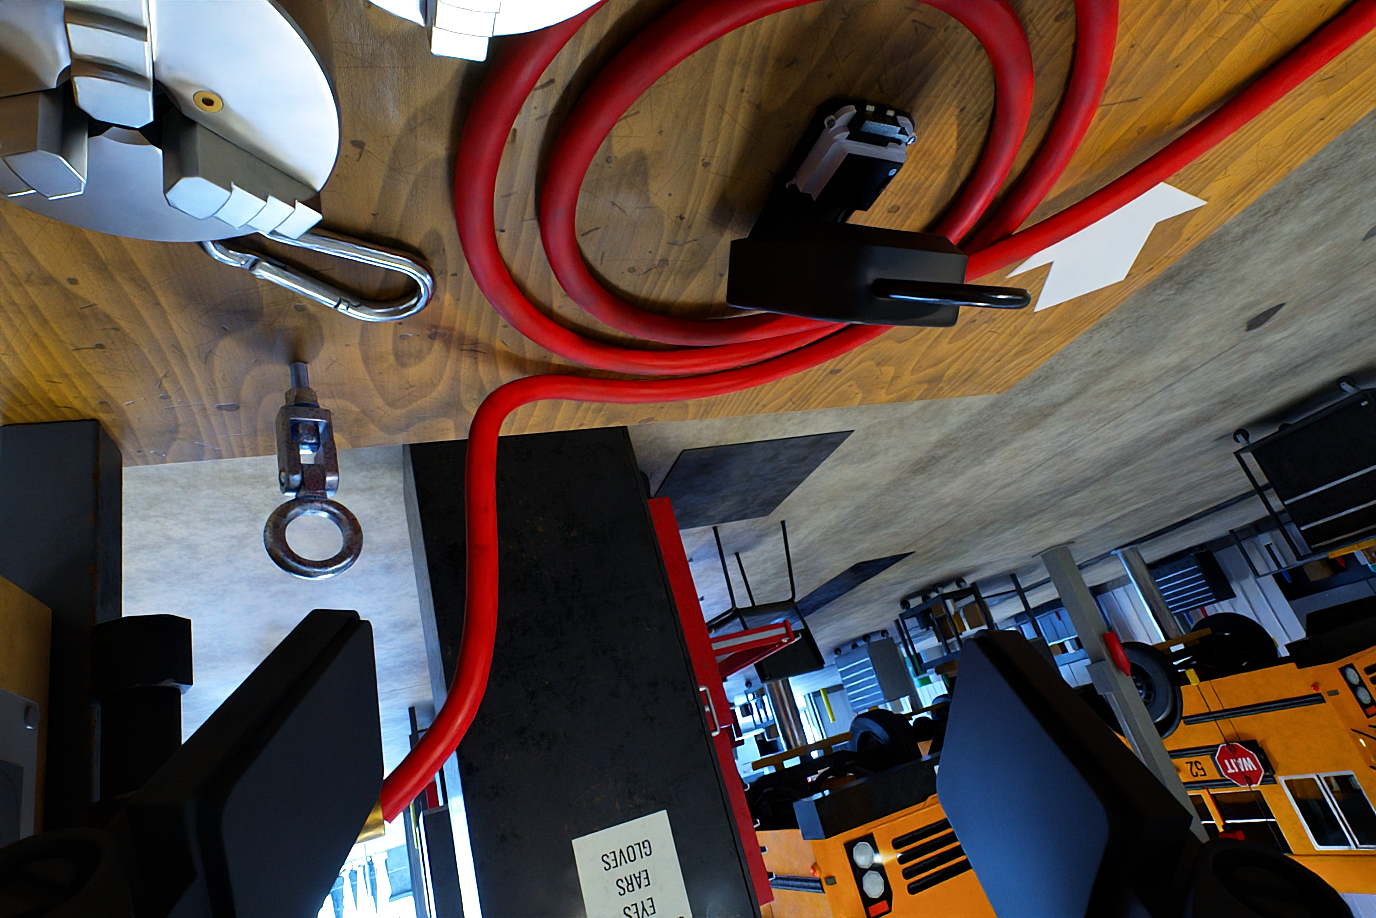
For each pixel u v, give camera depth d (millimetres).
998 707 97
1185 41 342
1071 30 317
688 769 1637
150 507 2114
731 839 1603
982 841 100
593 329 422
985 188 380
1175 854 73
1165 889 73
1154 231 500
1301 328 3544
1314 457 4964
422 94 261
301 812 84
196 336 339
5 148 168
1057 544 8112
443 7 171
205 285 313
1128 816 74
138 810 65
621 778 1580
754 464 3150
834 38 288
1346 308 3457
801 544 4755
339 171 280
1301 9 344
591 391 460
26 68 169
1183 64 356
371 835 307
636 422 546
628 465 1926
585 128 277
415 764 319
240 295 324
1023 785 90
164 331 331
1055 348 641
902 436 3368
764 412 594
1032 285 522
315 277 326
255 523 2384
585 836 1507
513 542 1728
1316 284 3065
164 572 2528
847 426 3060
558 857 1474
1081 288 545
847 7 277
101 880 60
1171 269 2548
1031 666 97
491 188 291
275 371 378
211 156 192
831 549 5141
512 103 257
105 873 61
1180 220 496
